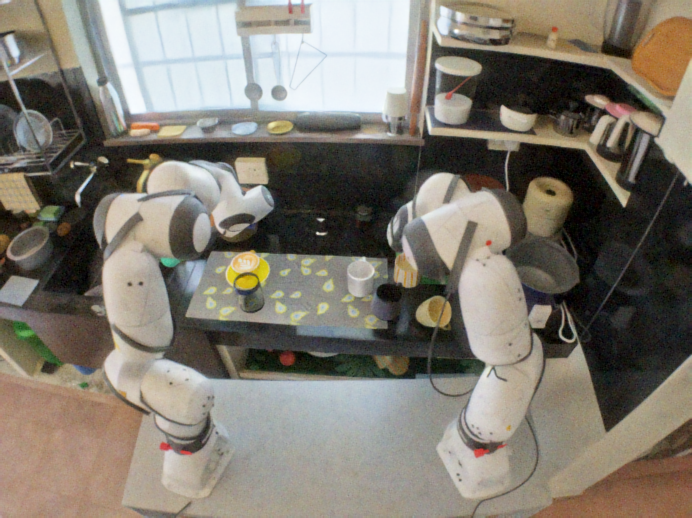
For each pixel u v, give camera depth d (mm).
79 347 1406
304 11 1116
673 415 861
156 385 718
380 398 1106
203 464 899
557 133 1166
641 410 830
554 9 1015
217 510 884
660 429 928
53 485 1498
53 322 1298
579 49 997
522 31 1079
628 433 936
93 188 1609
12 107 1324
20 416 1723
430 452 991
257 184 1555
